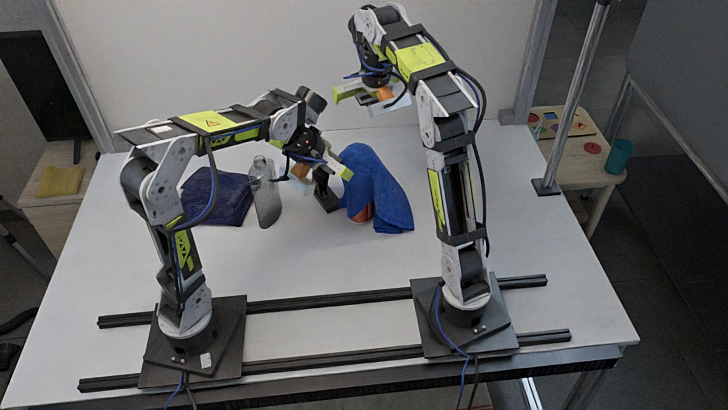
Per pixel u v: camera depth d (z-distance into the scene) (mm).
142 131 740
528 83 1462
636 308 2106
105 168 1425
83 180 1908
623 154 1914
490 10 1338
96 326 1076
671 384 1879
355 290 1139
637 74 1982
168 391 982
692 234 2080
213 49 1326
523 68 1454
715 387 1871
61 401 964
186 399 970
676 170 2352
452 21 1347
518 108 1518
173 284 923
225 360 993
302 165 1044
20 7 1785
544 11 1313
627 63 2045
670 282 2197
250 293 1134
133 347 1042
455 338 1009
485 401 1824
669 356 1957
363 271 1176
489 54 1427
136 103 1409
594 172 1998
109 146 1449
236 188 1316
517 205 1324
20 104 2040
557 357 1029
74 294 1132
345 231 1261
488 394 1842
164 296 948
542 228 1268
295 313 1098
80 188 1878
